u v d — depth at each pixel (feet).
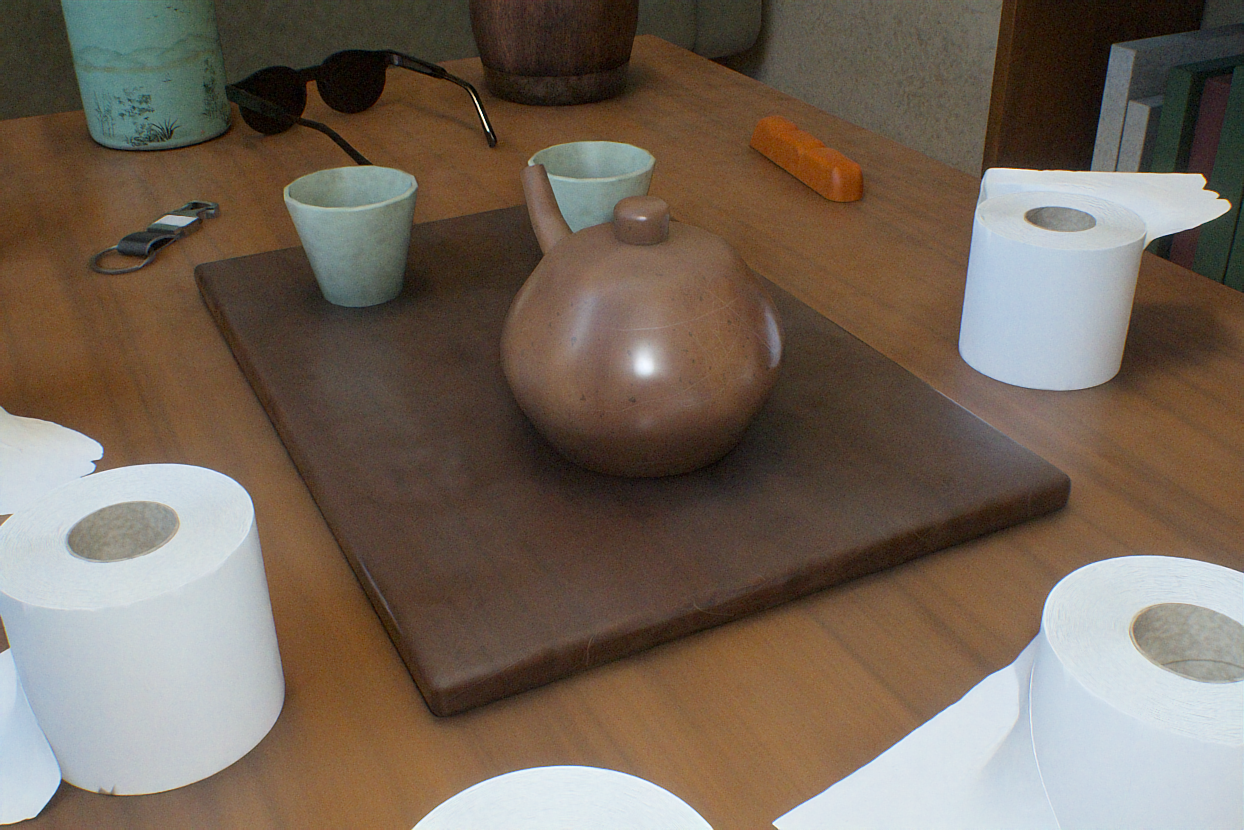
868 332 2.122
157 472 1.345
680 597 1.431
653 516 1.569
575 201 2.116
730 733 1.319
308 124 2.802
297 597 1.525
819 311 2.195
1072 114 4.579
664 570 1.474
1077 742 1.065
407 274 2.223
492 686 1.342
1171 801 1.024
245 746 1.298
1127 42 4.236
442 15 6.171
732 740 1.310
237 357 2.028
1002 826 1.164
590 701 1.363
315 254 2.060
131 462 1.796
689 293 1.539
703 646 1.438
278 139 3.068
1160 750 1.007
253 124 3.044
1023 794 1.148
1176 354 2.039
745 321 1.577
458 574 1.472
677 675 1.397
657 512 1.576
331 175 2.154
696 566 1.479
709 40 6.902
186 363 2.057
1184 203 1.988
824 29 6.767
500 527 1.553
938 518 1.562
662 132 3.076
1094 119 4.638
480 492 1.621
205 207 2.608
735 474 1.649
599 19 3.167
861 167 2.837
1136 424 1.851
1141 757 1.020
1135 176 2.096
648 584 1.451
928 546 1.563
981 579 1.538
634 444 1.567
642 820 0.925
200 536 1.244
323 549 1.609
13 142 3.075
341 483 1.643
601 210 2.125
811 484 1.627
